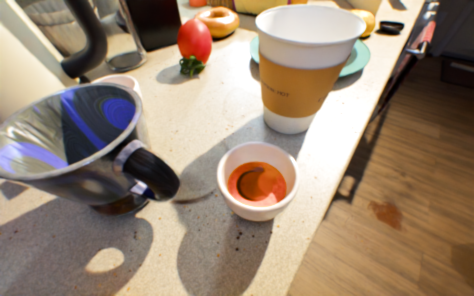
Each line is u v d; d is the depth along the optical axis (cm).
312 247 99.5
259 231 16.8
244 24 47.2
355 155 134.9
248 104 27.7
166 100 29.0
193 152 22.5
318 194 18.7
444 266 92.3
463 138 141.0
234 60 36.0
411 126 150.3
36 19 33.8
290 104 19.7
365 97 27.8
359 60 31.3
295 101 19.2
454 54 207.5
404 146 138.3
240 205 13.3
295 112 20.5
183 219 17.6
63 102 16.2
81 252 16.2
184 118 26.3
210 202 18.6
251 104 27.7
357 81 30.4
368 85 29.6
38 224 17.8
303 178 19.9
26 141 14.5
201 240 16.5
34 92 20.8
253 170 17.5
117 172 13.0
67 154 17.2
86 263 15.7
